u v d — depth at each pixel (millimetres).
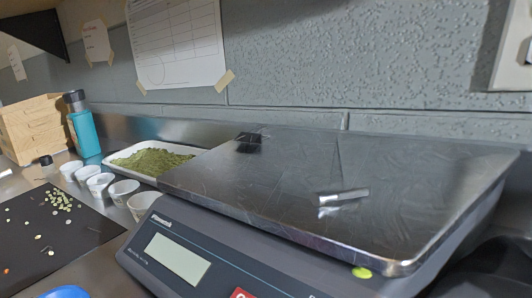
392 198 266
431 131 368
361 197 278
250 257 292
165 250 361
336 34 408
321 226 256
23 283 443
